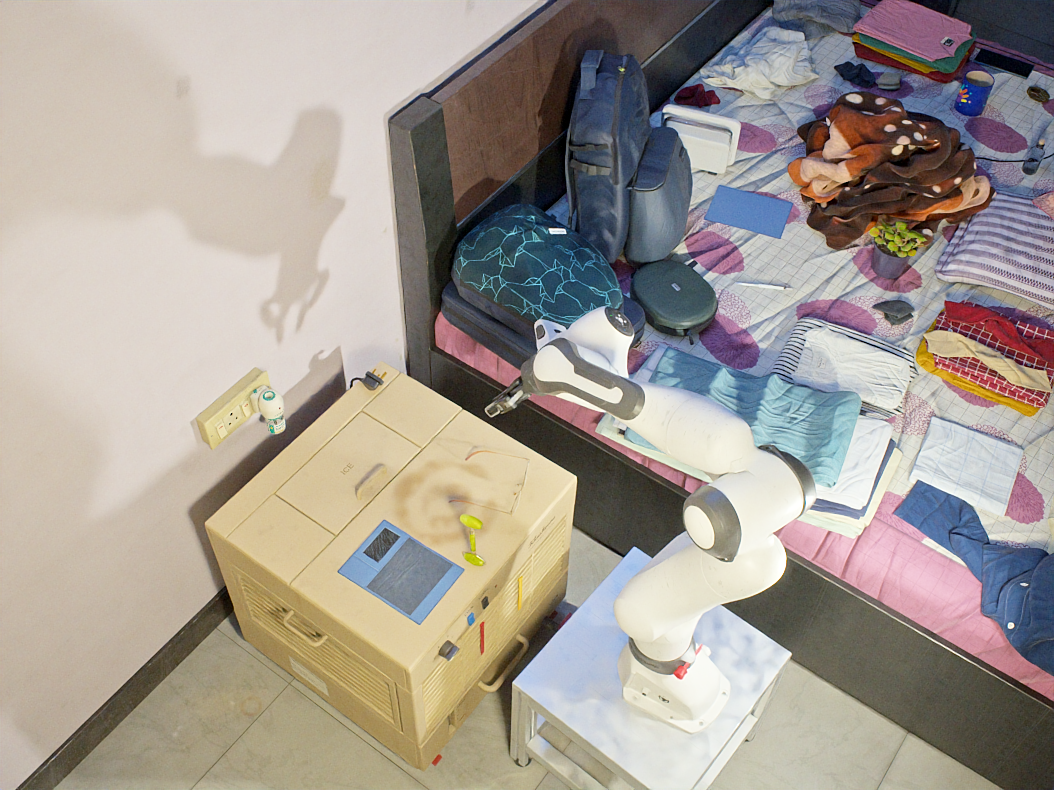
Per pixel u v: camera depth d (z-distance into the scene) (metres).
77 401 2.001
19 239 1.728
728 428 1.729
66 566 2.194
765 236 2.929
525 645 2.545
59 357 1.914
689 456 1.767
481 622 2.308
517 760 2.540
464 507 2.318
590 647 2.313
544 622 2.670
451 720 2.498
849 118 2.944
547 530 2.376
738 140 3.175
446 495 2.336
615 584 2.406
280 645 2.510
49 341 1.878
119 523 2.266
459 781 2.529
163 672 2.654
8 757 2.333
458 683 2.377
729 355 2.670
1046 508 2.407
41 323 1.845
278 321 2.386
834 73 3.379
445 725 2.432
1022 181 3.076
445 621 2.155
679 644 2.103
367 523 2.291
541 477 2.368
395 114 2.378
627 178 2.660
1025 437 2.526
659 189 2.665
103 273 1.906
